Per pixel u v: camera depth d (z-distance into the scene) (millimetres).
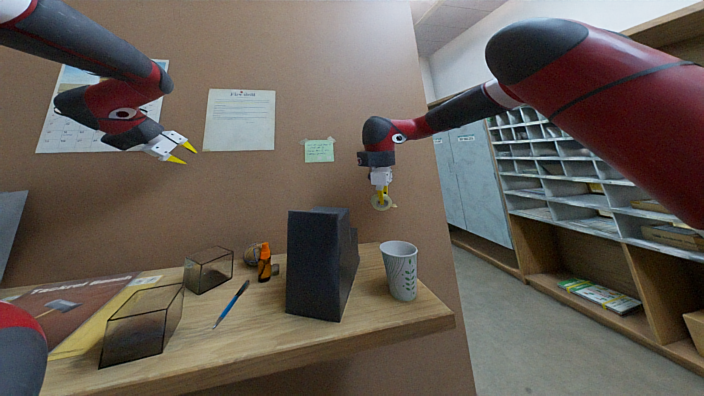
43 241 551
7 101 612
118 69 338
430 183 814
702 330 928
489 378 932
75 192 590
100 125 437
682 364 955
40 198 571
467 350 687
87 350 335
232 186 673
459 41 2537
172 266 591
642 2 1224
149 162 644
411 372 640
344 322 377
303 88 809
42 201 571
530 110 1611
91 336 359
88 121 420
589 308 1234
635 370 946
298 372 586
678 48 1171
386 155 576
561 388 884
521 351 1051
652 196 176
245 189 678
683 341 1010
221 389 546
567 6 1553
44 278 533
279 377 575
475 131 1962
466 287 1555
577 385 894
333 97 825
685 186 150
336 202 725
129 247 583
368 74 885
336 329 362
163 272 563
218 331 366
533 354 1034
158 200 624
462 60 2492
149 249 590
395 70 918
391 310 402
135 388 284
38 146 598
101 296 456
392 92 886
